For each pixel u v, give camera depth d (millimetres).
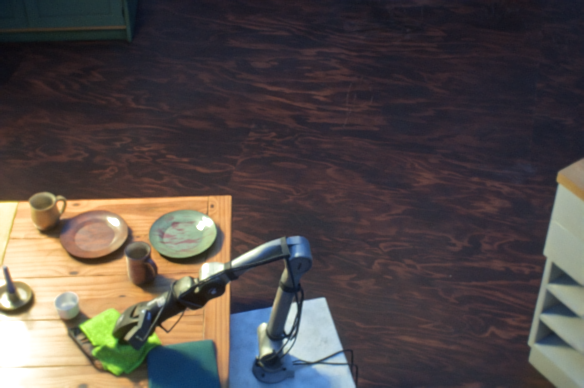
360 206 4220
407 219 4159
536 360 3575
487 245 4044
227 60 4999
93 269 2952
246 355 2874
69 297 2830
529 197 4246
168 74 4920
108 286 2903
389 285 3895
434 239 4073
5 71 4957
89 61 5009
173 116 4679
